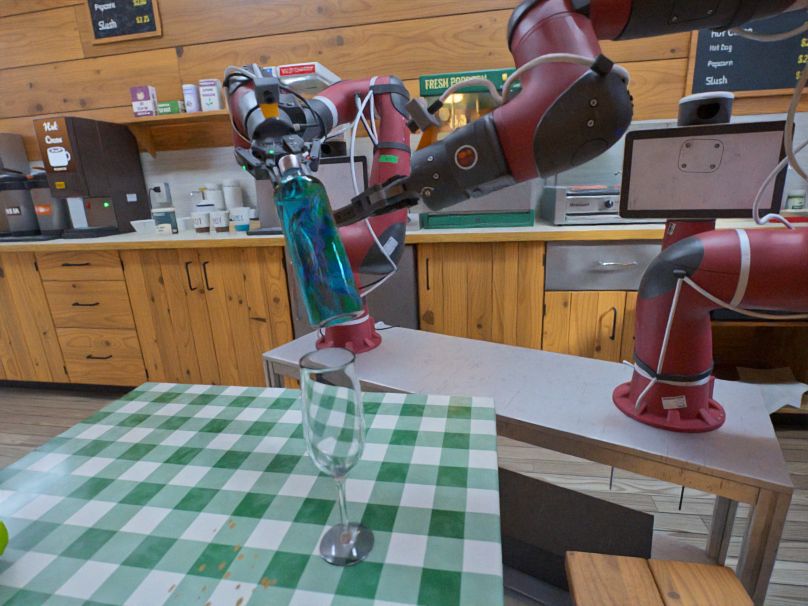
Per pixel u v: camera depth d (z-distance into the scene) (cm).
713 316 174.8
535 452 178.0
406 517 48.7
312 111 74.9
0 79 260.4
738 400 91.1
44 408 232.8
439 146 47.2
